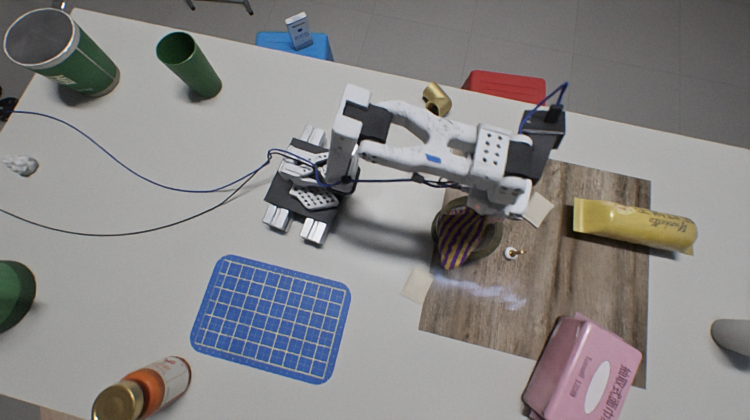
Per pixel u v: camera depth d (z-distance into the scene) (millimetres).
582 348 390
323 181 385
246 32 1496
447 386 442
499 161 222
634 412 433
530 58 1454
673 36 1481
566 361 394
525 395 427
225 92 560
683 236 428
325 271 482
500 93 888
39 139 539
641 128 540
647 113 1381
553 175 518
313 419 432
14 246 493
